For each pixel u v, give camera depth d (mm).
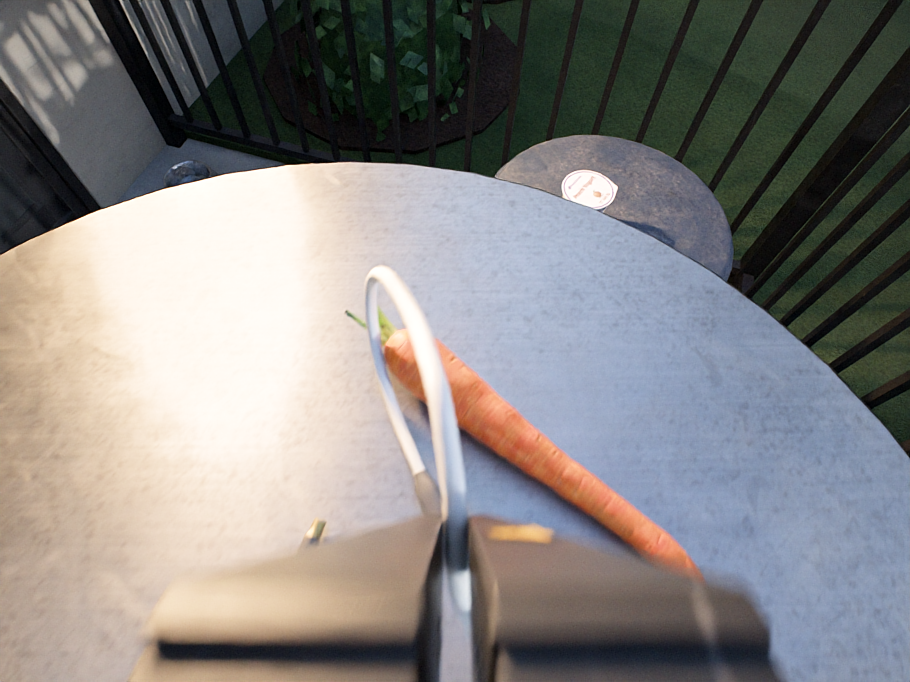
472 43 1210
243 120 1672
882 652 230
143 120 1738
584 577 55
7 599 233
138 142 1745
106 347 294
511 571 59
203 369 289
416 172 364
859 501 262
